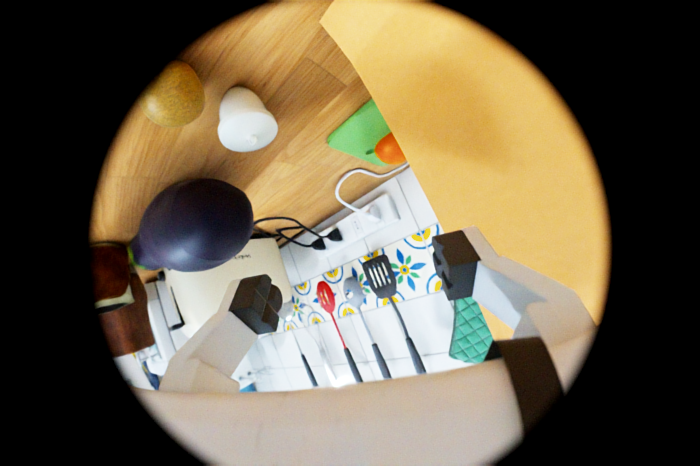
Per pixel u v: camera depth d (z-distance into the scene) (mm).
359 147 347
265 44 152
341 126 288
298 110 237
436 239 73
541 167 94
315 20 147
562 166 87
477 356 431
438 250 74
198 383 58
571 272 94
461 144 119
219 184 207
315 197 494
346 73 210
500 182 110
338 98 241
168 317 548
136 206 266
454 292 72
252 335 84
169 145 204
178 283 421
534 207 101
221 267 466
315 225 713
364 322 584
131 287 387
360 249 635
